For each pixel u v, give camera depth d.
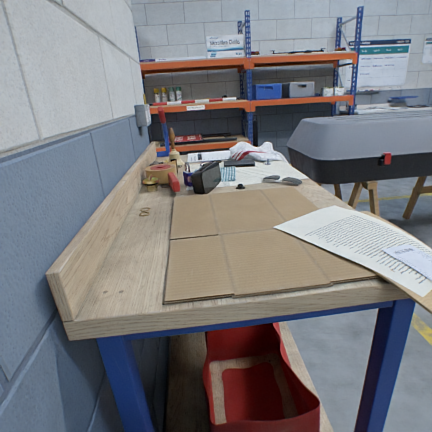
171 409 0.979
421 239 2.335
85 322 0.401
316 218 0.641
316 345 1.432
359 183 1.916
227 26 3.516
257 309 0.423
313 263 0.482
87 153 0.604
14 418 0.305
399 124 1.805
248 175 1.051
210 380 1.070
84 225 0.507
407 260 0.463
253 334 1.129
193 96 3.773
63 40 0.533
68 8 0.571
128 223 0.711
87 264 0.464
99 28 0.777
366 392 0.598
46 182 0.425
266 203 0.757
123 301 0.432
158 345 1.199
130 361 0.482
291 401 0.977
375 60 3.818
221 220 0.673
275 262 0.492
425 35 3.771
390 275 0.430
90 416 0.497
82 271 0.442
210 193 0.889
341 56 3.241
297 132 2.194
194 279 0.462
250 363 1.132
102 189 0.691
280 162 1.203
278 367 1.106
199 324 0.422
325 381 1.247
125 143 0.966
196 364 1.144
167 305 0.418
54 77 0.484
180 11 3.410
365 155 1.781
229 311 0.419
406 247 0.505
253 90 3.474
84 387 0.478
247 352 1.159
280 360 1.134
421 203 3.040
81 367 0.476
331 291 0.425
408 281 0.417
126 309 0.415
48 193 0.428
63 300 0.385
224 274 0.469
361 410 0.625
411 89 4.018
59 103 0.494
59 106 0.493
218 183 0.956
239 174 1.072
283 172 1.062
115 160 0.823
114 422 0.599
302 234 0.572
